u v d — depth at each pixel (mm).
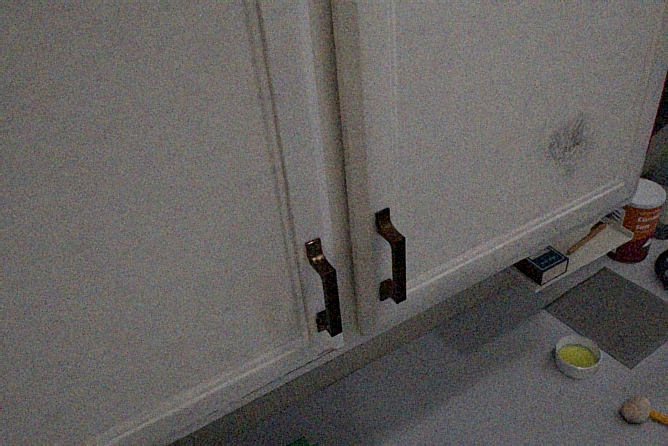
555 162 701
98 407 530
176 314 524
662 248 1464
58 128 398
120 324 499
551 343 1266
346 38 475
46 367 483
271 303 576
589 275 1413
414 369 1243
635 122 739
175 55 414
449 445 1102
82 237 444
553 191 728
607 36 639
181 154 452
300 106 477
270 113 470
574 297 1360
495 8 540
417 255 654
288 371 627
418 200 612
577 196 761
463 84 566
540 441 1093
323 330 618
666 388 1158
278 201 519
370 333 703
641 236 1380
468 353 1263
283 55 447
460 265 694
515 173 672
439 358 1259
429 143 580
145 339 520
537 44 590
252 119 469
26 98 379
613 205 804
